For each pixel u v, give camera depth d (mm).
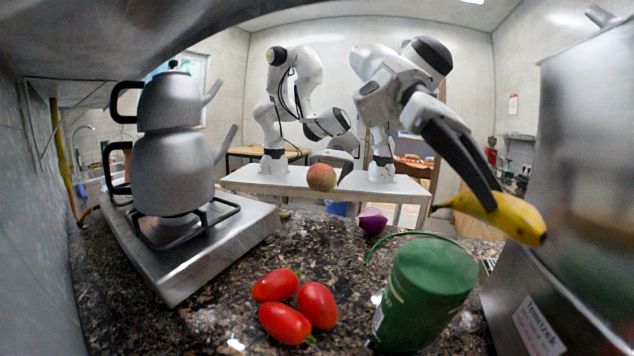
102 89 293
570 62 76
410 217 2687
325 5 2093
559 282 81
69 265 177
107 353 96
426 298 142
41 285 73
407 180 1140
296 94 787
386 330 180
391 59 251
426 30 2004
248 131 3527
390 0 1713
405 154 5345
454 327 194
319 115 765
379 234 493
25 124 123
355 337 211
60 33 75
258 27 2800
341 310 263
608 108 51
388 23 2188
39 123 195
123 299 177
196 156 290
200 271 248
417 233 490
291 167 1282
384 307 192
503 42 1340
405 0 1622
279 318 195
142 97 217
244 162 3725
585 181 73
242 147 3191
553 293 82
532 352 76
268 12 151
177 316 195
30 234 87
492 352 131
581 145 77
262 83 3191
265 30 2905
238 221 364
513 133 1348
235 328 208
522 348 88
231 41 2675
